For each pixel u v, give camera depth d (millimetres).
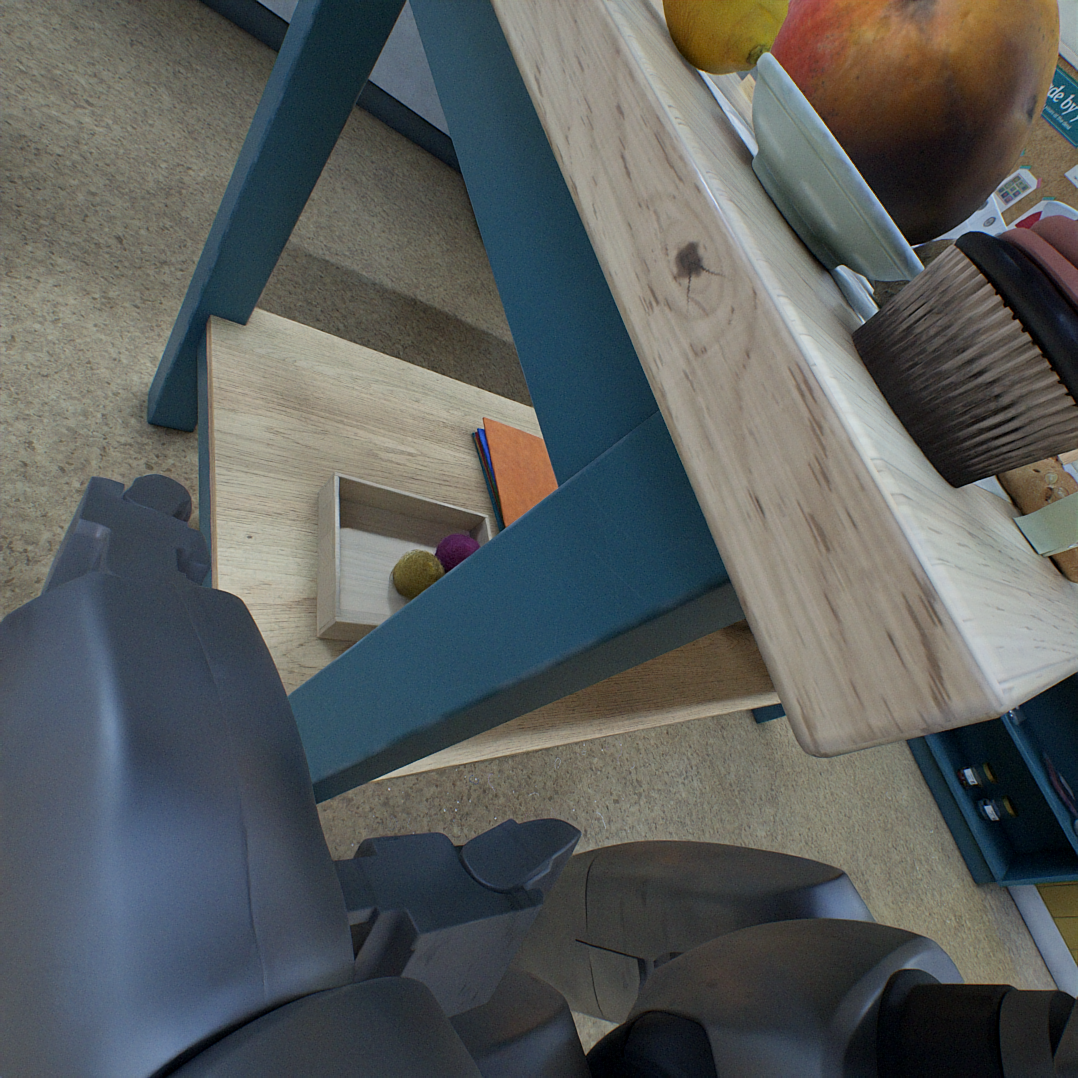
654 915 347
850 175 172
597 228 156
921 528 97
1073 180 2527
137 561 115
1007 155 267
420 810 917
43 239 946
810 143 175
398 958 105
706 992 198
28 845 70
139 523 133
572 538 219
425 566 733
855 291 271
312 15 526
